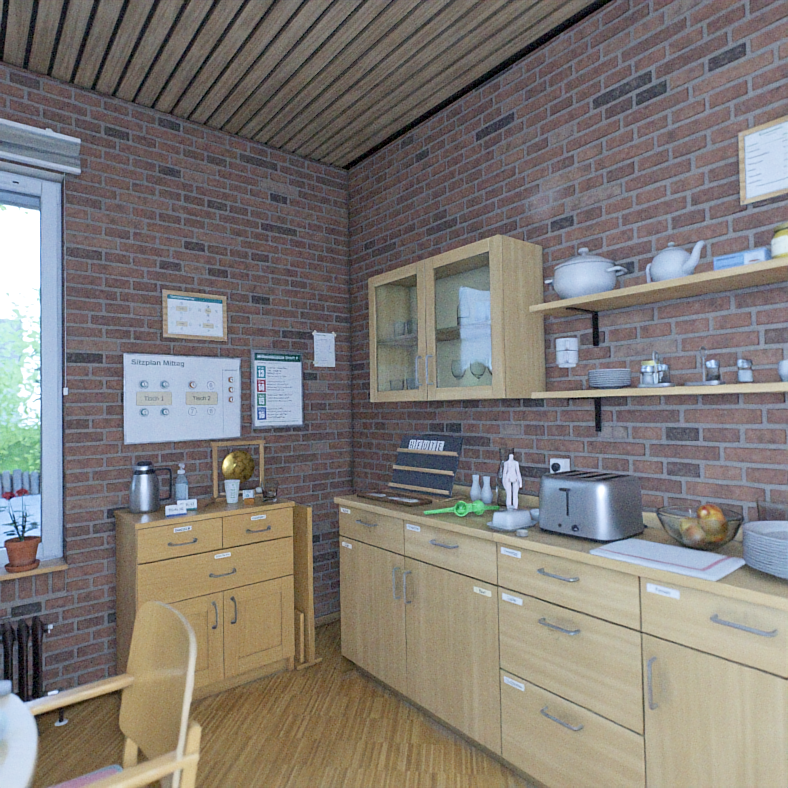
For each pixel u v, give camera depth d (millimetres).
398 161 3100
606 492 1712
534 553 1780
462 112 2704
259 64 2420
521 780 1891
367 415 3340
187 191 2855
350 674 2665
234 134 3090
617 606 1553
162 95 2643
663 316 1921
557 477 1842
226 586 2498
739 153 1721
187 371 2813
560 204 2254
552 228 2285
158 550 2316
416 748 2079
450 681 2089
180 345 2808
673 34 1894
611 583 1567
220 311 2940
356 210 3432
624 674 1536
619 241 2051
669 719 1438
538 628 1767
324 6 2078
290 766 1989
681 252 1728
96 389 2558
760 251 1616
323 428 3337
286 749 2089
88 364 2540
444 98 2717
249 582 2569
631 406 2017
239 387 2989
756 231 1698
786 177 1627
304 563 2781
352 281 3468
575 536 1769
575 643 1660
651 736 1476
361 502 2546
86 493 2516
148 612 1337
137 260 2687
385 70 2481
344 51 2347
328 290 3392
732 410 1749
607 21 2088
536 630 1774
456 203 2737
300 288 3269
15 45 2264
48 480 2497
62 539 2543
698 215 1829
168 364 2754
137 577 2264
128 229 2669
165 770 991
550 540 1771
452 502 2499
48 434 2503
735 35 1741
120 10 2118
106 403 2583
